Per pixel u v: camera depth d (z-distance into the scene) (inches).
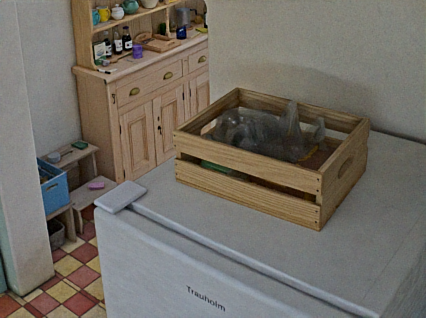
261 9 63.89
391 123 56.89
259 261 39.25
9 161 116.21
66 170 157.09
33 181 121.78
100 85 153.02
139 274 44.15
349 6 57.03
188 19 185.46
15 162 117.44
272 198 43.59
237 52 67.43
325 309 34.69
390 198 45.56
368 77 57.42
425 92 53.88
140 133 164.57
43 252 126.43
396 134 56.79
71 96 159.25
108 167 159.60
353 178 47.00
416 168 49.58
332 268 38.12
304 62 61.89
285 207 43.08
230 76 68.95
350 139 45.18
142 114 163.47
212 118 52.05
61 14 152.64
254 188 44.38
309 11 60.07
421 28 52.78
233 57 67.98
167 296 42.54
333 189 43.12
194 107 182.21
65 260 135.77
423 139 55.02
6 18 111.33
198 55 179.98
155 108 167.52
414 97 54.71
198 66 180.79
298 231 42.24
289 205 42.81
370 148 53.40
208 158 46.39
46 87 151.98
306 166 45.98
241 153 44.29
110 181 154.24
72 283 127.95
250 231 42.52
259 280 37.60
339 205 44.96
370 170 49.77
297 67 62.60
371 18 55.80
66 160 148.83
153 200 46.84
